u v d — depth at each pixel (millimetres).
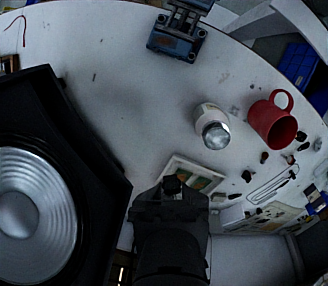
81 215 211
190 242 99
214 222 622
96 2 163
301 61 580
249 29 405
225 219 493
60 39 203
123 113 317
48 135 201
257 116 252
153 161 397
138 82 274
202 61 242
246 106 287
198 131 258
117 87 281
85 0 155
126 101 299
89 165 344
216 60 238
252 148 352
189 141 351
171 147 365
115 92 287
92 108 311
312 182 442
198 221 116
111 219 288
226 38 209
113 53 237
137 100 297
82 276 144
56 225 170
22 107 150
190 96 286
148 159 394
